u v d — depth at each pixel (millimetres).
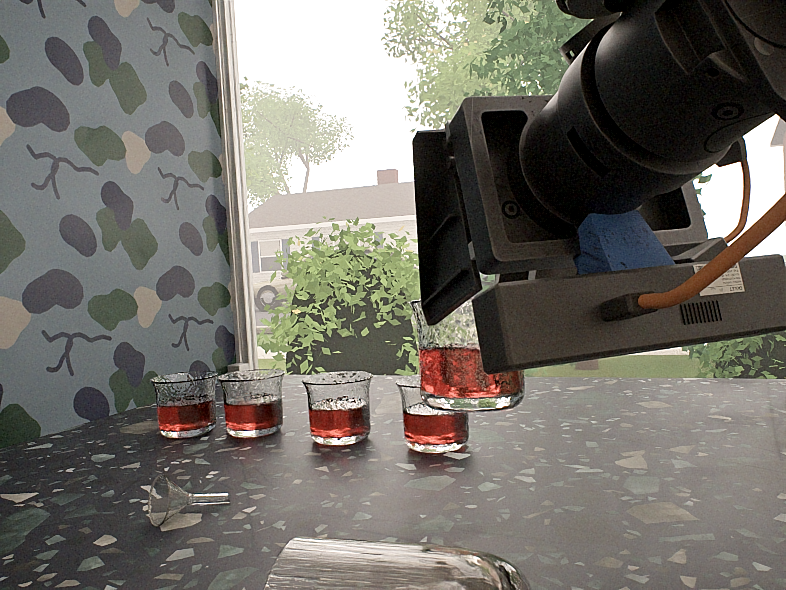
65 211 871
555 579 382
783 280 253
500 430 725
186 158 1105
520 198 273
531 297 226
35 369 820
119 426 855
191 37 1129
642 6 190
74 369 875
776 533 426
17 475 658
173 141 1076
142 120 1011
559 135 238
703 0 176
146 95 1021
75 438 802
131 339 973
